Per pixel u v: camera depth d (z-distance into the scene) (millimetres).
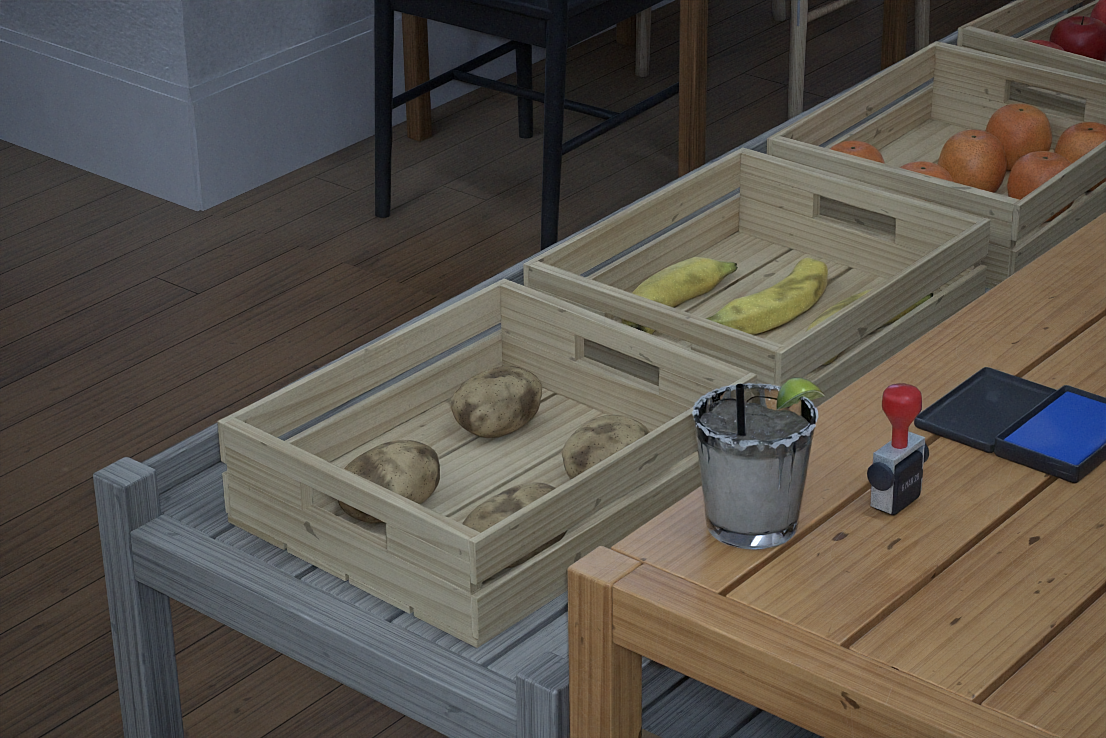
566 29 3983
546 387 2291
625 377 2223
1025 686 1604
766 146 2763
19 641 3187
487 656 1922
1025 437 1866
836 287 2475
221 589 2037
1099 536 1766
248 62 4376
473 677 1897
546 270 2309
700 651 1686
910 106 2816
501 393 2187
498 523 1908
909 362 2007
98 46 4402
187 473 2167
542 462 2179
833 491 1827
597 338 2219
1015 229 2438
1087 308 2089
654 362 2180
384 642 1941
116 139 4460
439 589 1936
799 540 1781
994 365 2000
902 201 2440
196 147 4329
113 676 3114
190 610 3245
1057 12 3024
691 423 2063
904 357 2015
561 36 3981
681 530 1781
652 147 4615
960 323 2068
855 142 2632
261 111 4429
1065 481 1835
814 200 2517
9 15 4540
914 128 2842
